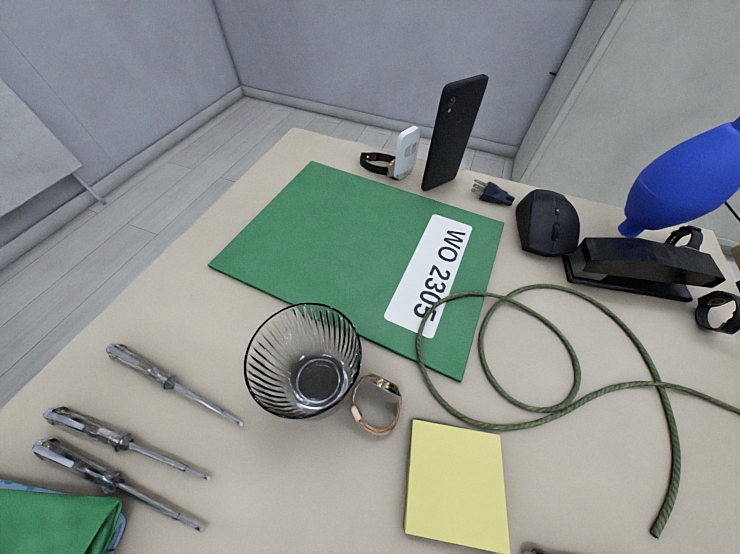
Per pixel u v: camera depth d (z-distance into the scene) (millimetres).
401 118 1823
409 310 308
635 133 1076
